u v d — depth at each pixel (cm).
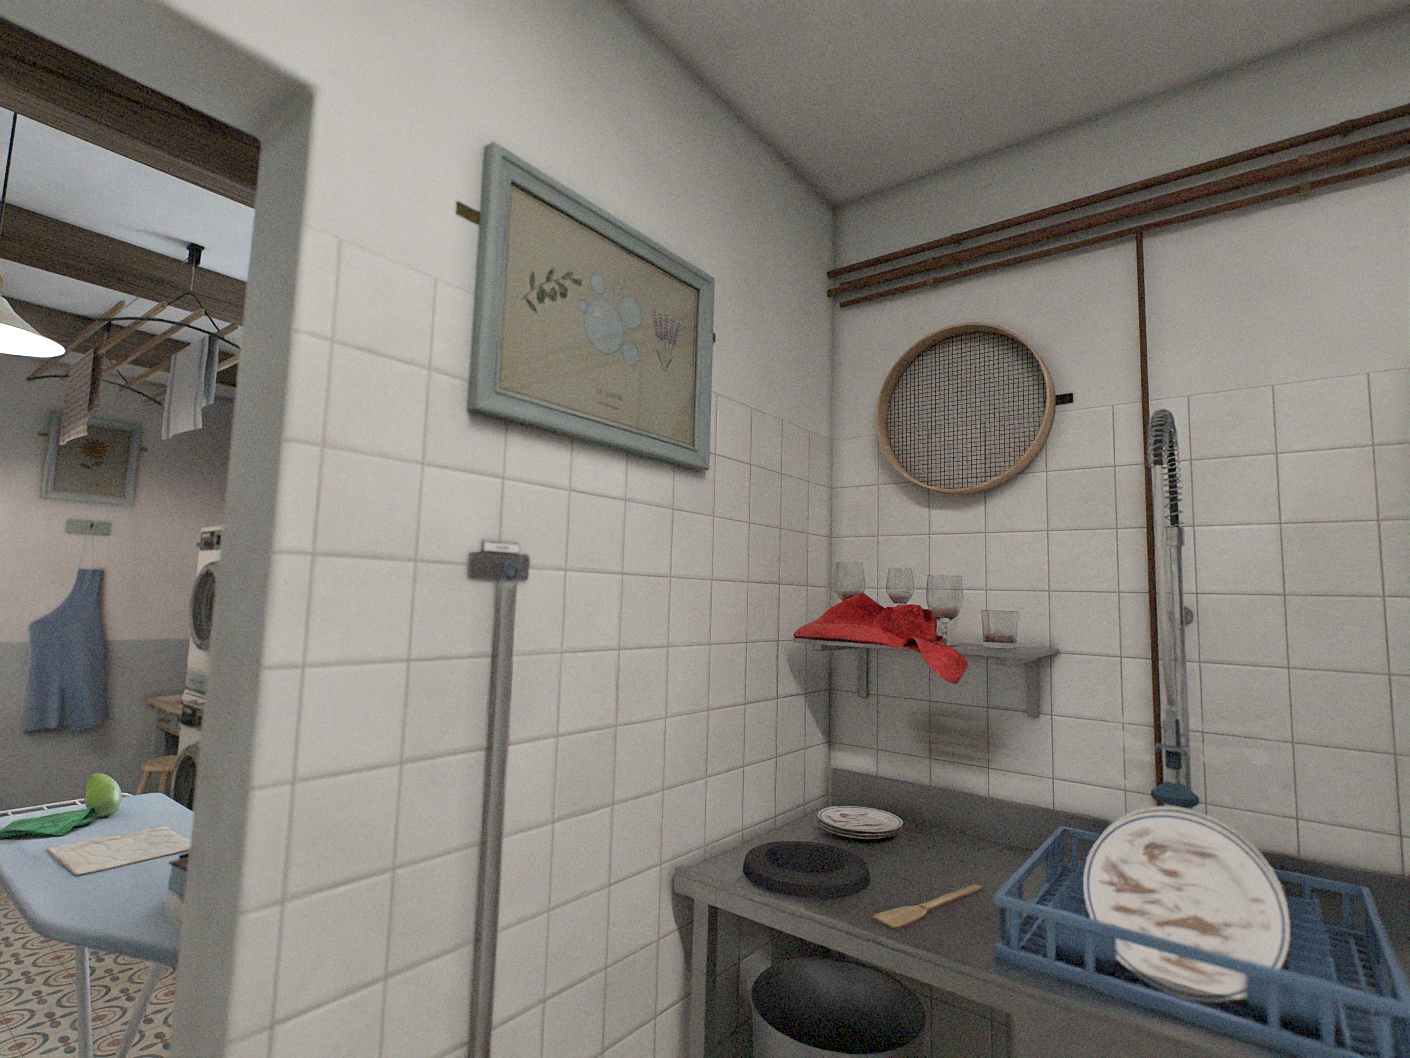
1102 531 169.9
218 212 239.6
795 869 159.9
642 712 146.3
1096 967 112.4
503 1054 116.8
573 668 132.1
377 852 101.7
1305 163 149.5
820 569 208.4
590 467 137.6
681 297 160.1
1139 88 169.9
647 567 149.3
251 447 100.9
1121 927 107.6
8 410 393.8
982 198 196.2
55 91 164.1
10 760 388.6
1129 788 161.4
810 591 203.2
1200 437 159.8
